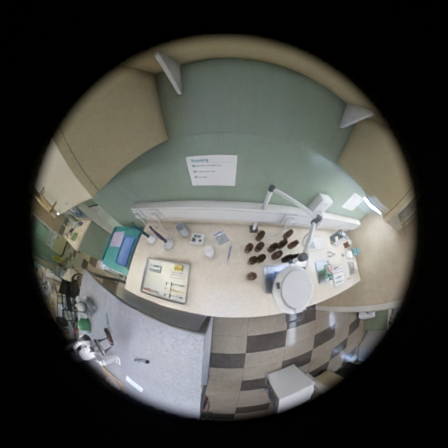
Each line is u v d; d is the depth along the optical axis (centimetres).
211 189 47.4
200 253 60.5
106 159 8.6
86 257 121.5
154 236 63.8
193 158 33.5
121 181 38.7
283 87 8.5
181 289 48.2
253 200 51.8
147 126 14.8
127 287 44.3
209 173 39.6
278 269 53.8
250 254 60.0
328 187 34.9
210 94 13.7
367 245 36.6
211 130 24.4
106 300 35.8
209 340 69.7
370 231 34.2
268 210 49.9
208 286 50.0
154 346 27.0
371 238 32.5
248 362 59.7
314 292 43.0
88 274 41.9
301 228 69.9
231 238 66.1
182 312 86.9
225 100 15.5
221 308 43.5
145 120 13.1
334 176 28.6
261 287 49.1
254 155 31.3
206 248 52.2
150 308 84.0
